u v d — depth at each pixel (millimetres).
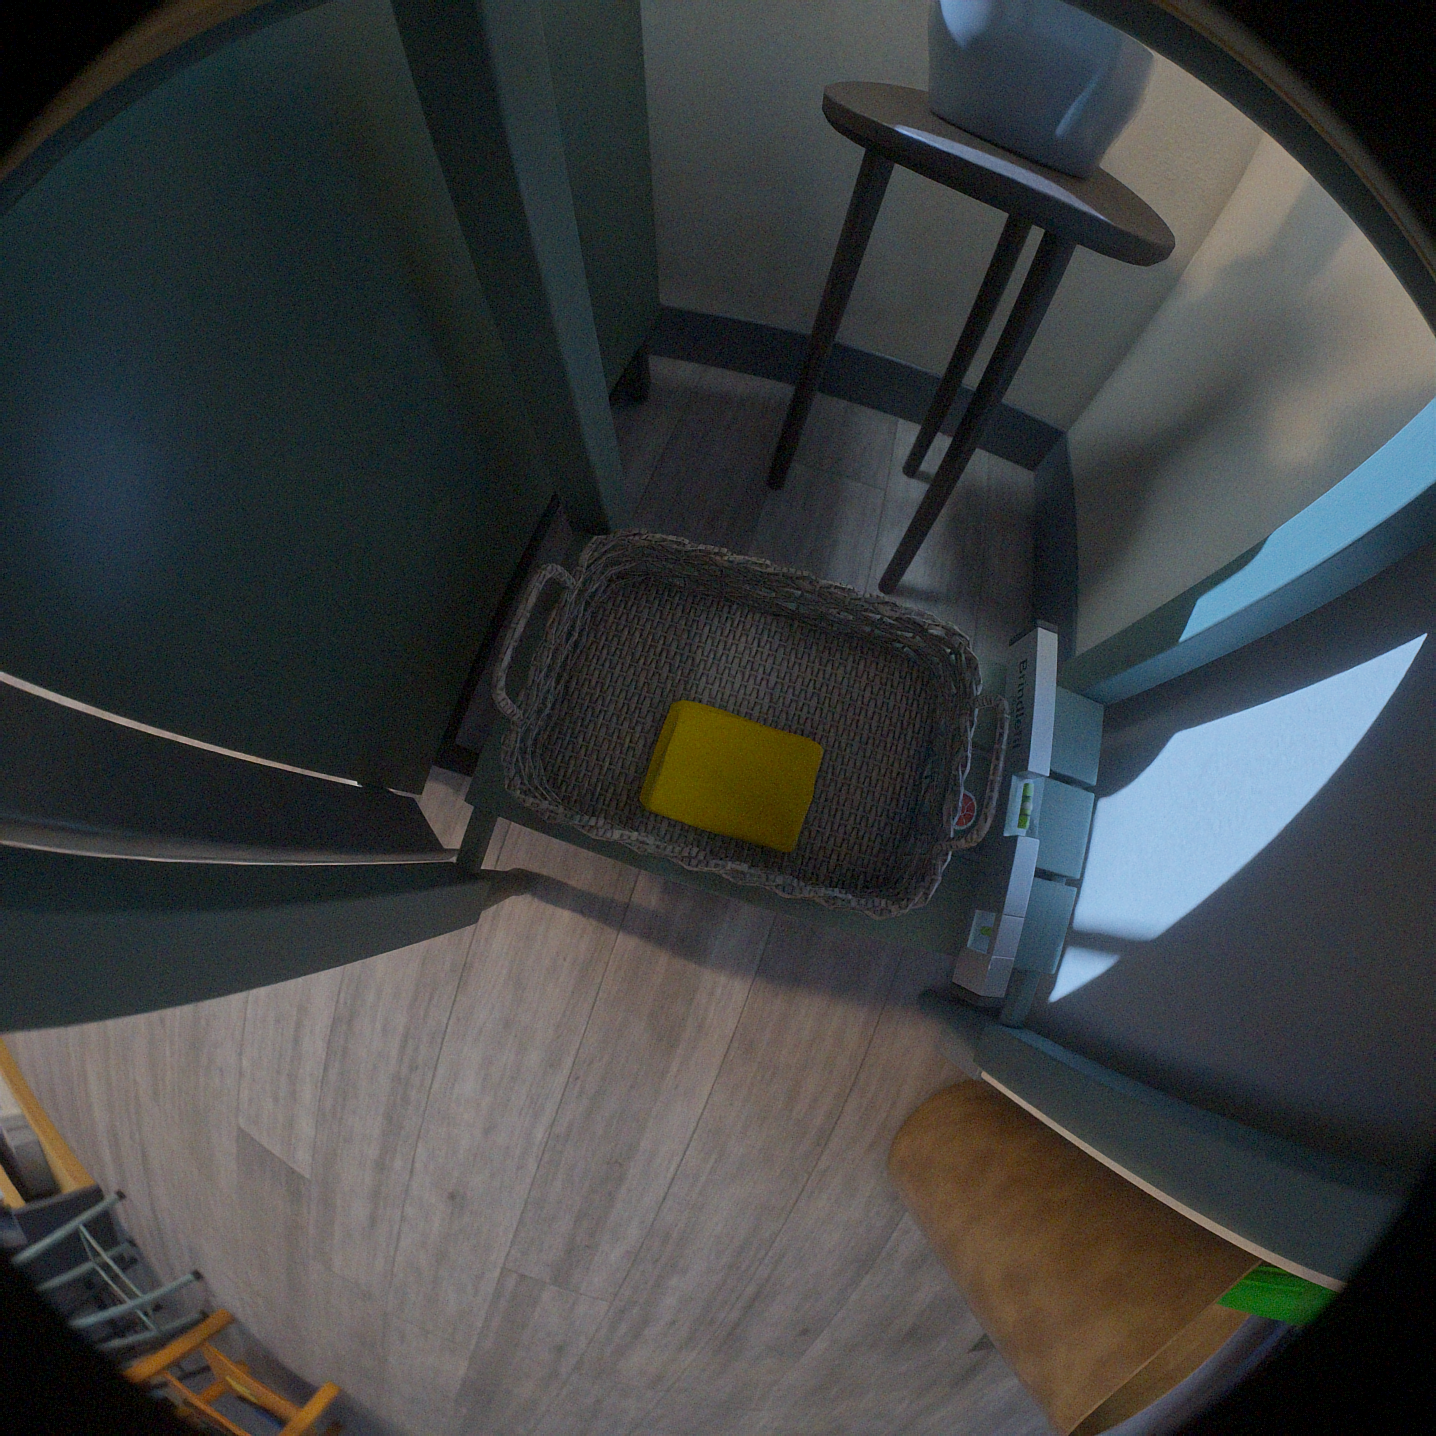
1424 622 83
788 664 415
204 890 139
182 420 140
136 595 148
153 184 55
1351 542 120
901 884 352
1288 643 210
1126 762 386
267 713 255
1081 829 382
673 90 324
